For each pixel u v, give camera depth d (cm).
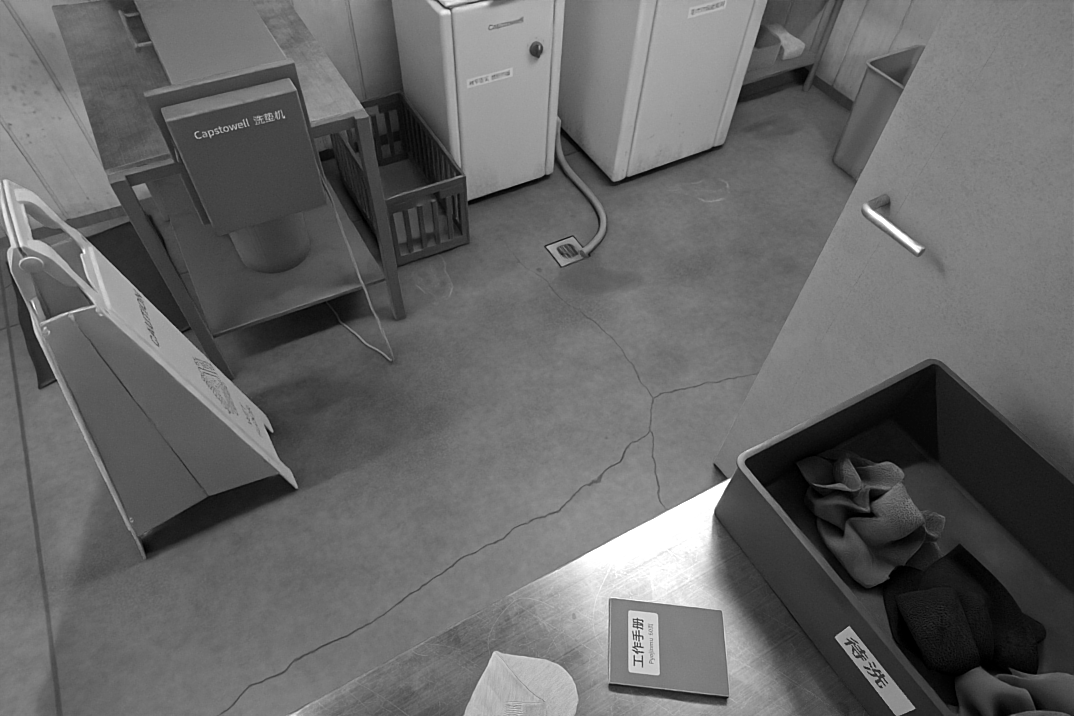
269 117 153.7
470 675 85.8
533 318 231.2
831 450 105.9
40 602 170.5
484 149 247.4
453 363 218.5
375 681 85.1
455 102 227.8
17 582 173.4
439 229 254.5
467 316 230.8
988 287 106.3
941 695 85.7
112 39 184.6
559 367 218.7
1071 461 106.2
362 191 243.0
